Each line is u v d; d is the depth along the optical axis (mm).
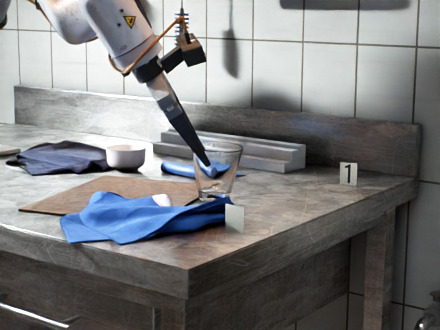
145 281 1105
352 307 1747
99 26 1283
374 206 1470
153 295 1148
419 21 1572
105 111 2037
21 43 2207
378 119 1642
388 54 1617
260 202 1401
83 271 1170
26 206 1348
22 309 1277
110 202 1339
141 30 1293
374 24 1625
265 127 1776
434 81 1572
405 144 1599
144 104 1961
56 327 1227
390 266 1630
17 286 1333
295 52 1735
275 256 1224
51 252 1203
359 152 1657
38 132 2092
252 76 1805
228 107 1824
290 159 1646
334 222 1358
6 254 1317
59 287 1276
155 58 1322
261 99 1800
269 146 1688
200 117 1872
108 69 2043
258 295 1391
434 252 1623
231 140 1755
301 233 1277
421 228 1631
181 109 1306
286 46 1745
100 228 1224
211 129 1859
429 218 1619
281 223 1274
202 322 1273
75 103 2091
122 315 1207
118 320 1213
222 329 1318
